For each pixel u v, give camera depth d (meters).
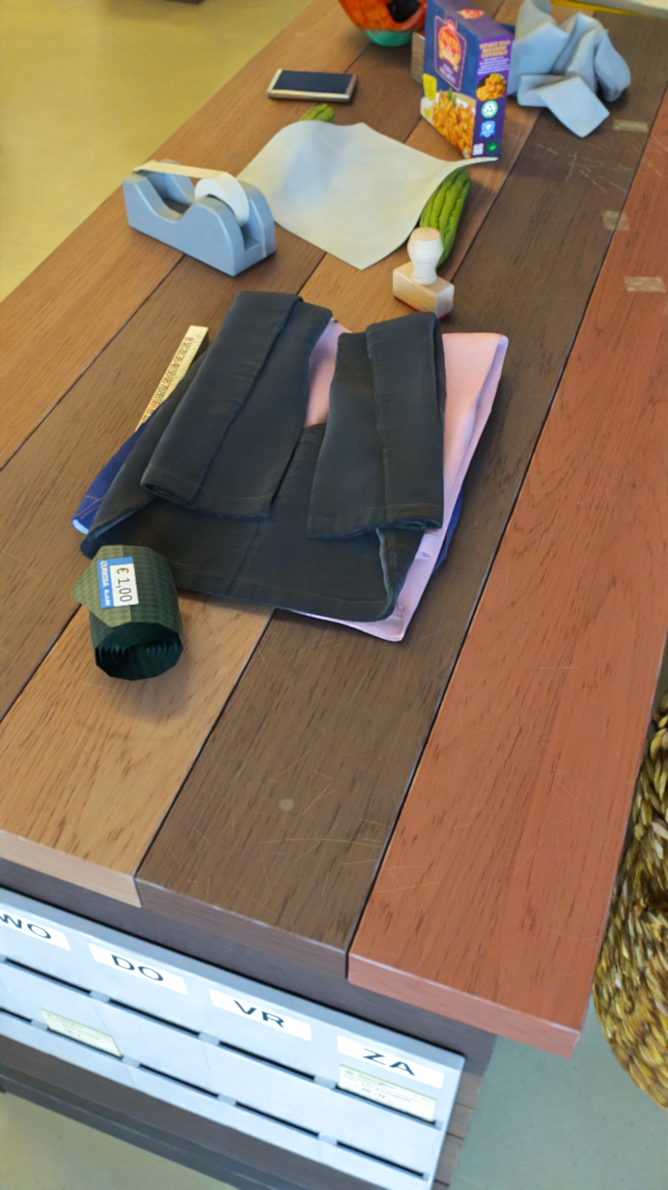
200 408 0.807
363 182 1.116
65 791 0.633
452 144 1.173
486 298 0.976
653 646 0.705
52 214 2.752
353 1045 0.678
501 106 1.112
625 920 1.196
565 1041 0.550
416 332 0.864
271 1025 0.706
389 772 0.641
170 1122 1.110
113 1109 1.168
